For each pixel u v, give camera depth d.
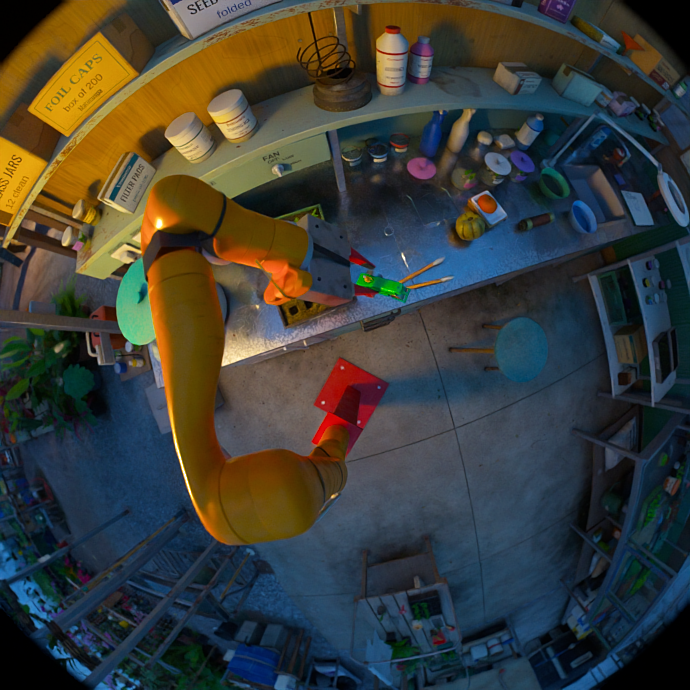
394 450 1.601
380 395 1.614
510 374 0.985
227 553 1.686
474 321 1.585
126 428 1.829
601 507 1.162
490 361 1.564
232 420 1.715
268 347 0.800
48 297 2.099
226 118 0.397
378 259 0.778
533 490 1.470
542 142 0.728
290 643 1.442
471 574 1.469
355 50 0.409
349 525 1.603
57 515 2.076
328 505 0.337
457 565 1.492
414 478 1.578
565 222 0.714
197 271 0.207
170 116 0.435
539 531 1.427
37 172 0.197
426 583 1.352
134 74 0.176
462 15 0.260
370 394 1.620
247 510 0.167
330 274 0.371
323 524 1.621
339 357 1.660
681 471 0.529
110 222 0.528
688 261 0.460
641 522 0.574
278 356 1.699
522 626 1.278
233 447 1.707
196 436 0.193
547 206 0.724
